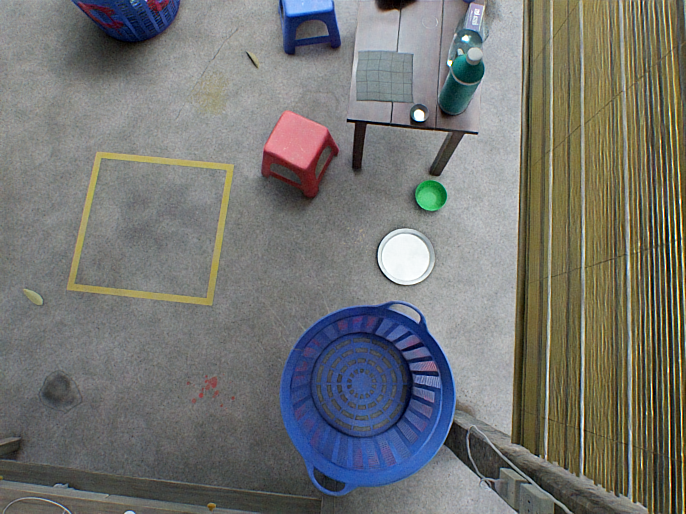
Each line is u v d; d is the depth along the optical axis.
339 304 2.418
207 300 2.420
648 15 0.987
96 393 2.327
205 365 2.356
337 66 2.686
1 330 2.387
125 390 2.331
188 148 2.585
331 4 2.462
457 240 2.486
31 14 2.754
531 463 1.237
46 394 2.323
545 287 1.319
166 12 2.628
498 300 2.424
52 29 2.733
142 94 2.650
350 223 2.503
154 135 2.600
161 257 2.464
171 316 2.404
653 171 0.924
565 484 1.040
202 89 2.655
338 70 2.681
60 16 2.751
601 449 0.989
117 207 2.518
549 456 1.204
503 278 2.447
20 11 2.758
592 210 1.134
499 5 2.770
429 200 2.518
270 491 2.240
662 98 0.916
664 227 0.875
